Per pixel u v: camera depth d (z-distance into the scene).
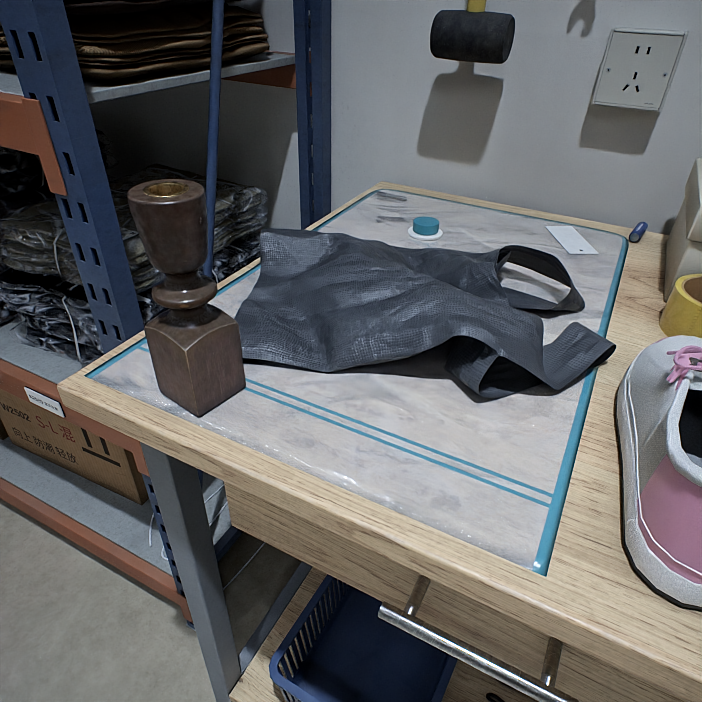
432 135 0.860
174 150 1.129
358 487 0.369
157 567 1.058
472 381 0.437
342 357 0.465
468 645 0.368
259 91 0.964
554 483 0.377
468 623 0.416
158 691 0.985
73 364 0.881
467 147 0.844
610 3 0.672
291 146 0.992
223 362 0.417
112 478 1.169
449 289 0.479
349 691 0.827
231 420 0.420
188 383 0.401
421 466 0.386
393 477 0.377
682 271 0.570
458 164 0.864
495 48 0.679
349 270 0.542
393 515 0.351
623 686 0.368
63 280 0.819
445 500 0.362
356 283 0.525
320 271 0.561
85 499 1.185
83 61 0.570
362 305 0.503
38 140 0.521
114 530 1.122
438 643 0.370
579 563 0.326
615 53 0.668
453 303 0.454
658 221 0.772
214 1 0.640
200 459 0.399
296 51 0.842
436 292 0.474
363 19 0.818
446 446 0.403
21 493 1.194
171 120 1.092
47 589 1.138
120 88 0.592
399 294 0.502
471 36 0.683
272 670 0.743
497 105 0.792
